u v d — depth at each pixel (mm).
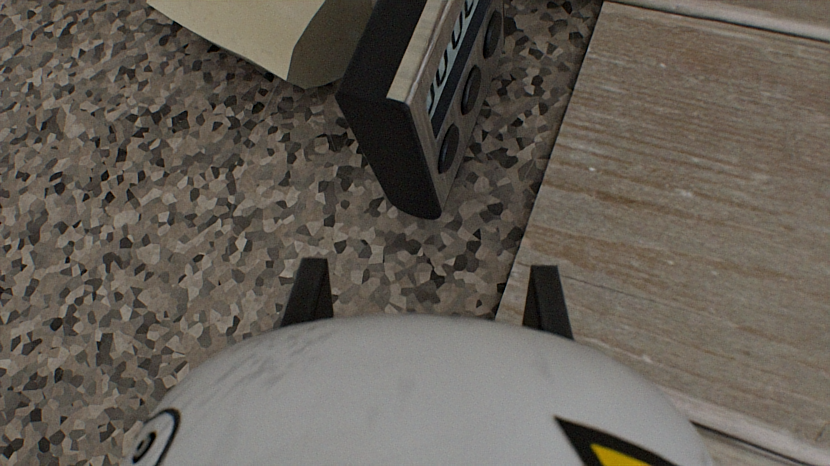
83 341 204
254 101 225
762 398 161
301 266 98
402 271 193
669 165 186
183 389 70
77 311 208
